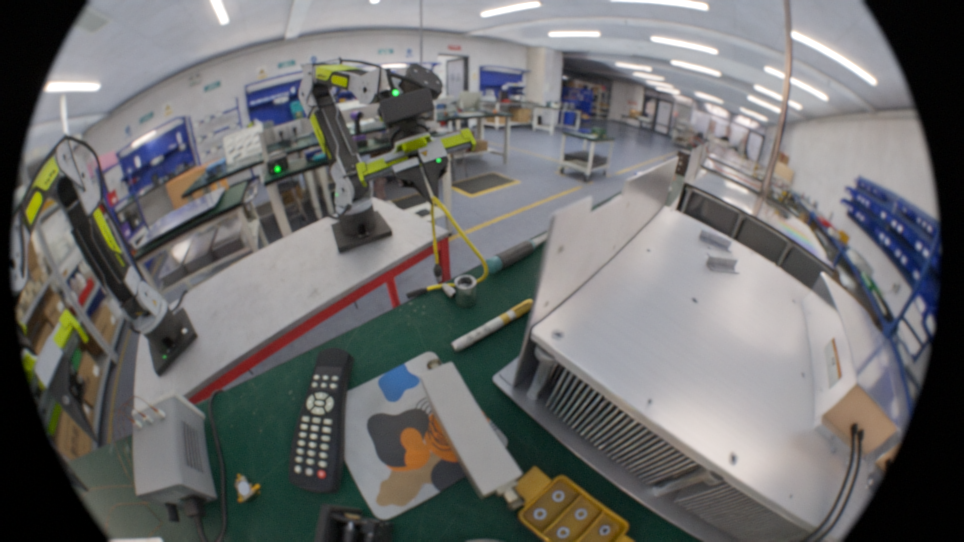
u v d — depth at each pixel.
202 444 0.147
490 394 0.288
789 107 2.535
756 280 0.254
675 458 0.134
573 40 4.902
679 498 0.132
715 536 0.081
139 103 1.385
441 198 2.736
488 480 0.146
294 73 3.246
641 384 0.164
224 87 2.673
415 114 0.298
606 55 5.897
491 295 0.428
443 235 0.645
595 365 0.183
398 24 3.873
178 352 0.275
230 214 0.971
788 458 0.062
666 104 11.049
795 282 0.240
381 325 0.371
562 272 0.205
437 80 0.354
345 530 0.110
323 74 0.391
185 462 0.099
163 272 0.772
